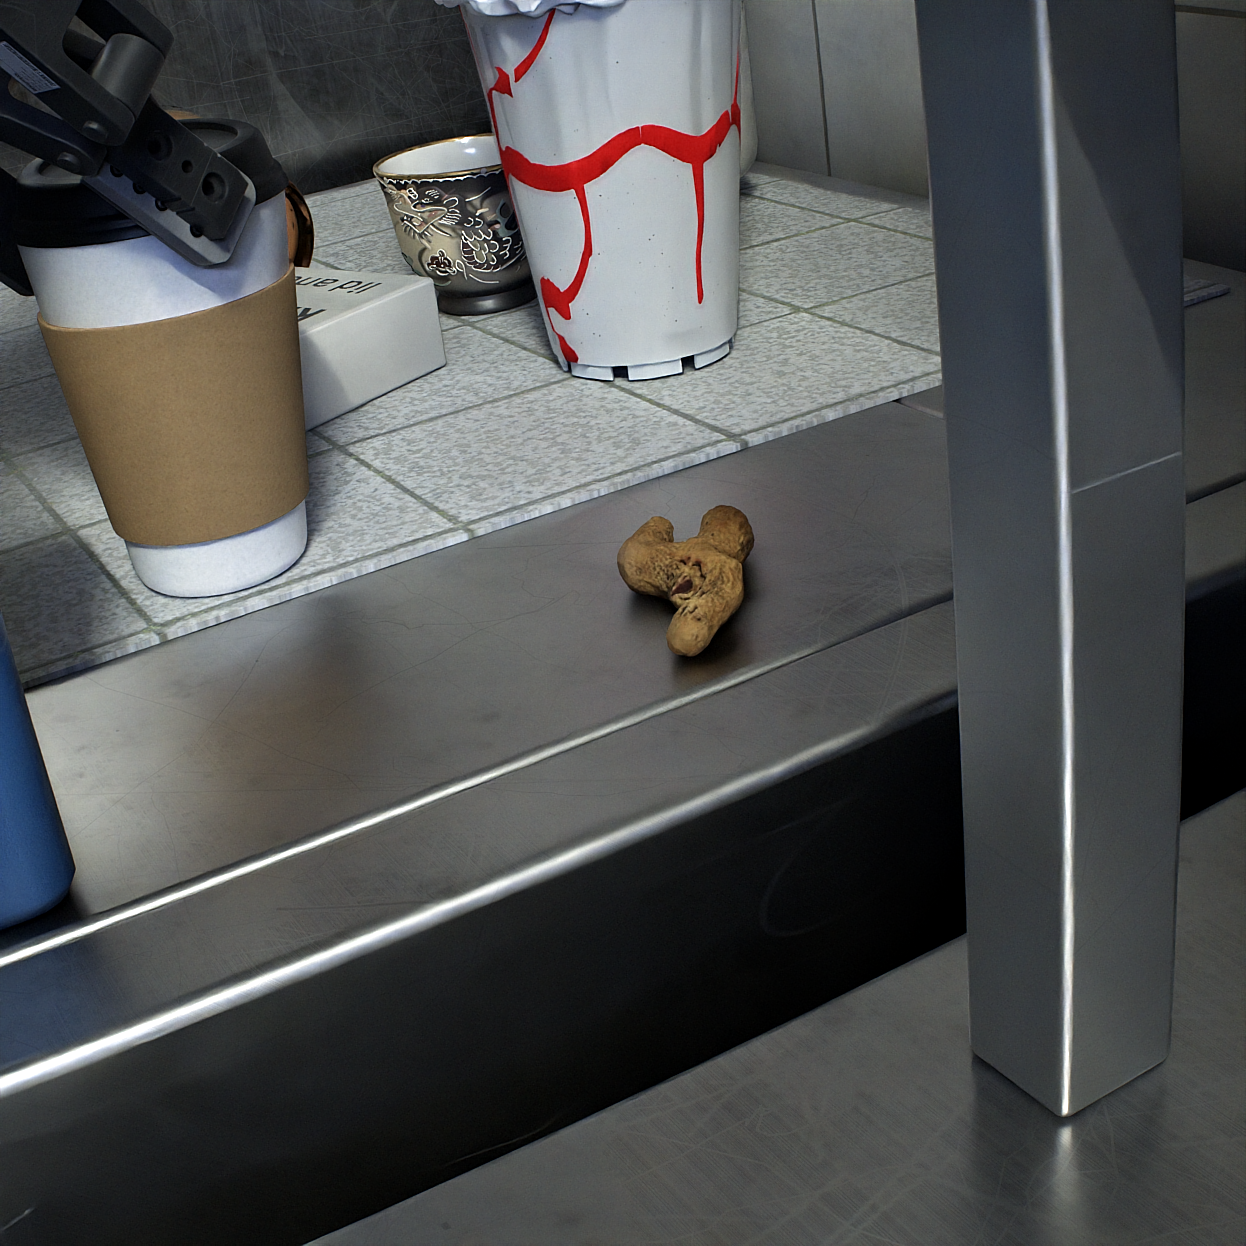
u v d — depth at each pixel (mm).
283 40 904
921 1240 257
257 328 418
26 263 412
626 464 491
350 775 362
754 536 443
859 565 421
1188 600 391
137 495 428
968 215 228
